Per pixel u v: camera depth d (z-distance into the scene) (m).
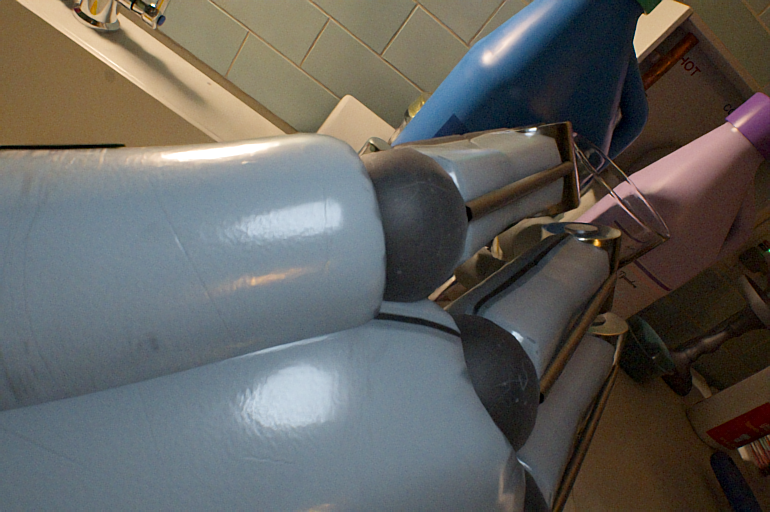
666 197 0.397
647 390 0.544
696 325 0.762
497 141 0.072
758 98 0.368
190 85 0.589
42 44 0.512
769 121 0.359
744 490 0.450
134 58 0.552
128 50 0.555
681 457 0.490
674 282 0.427
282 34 0.600
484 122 0.331
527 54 0.311
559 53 0.307
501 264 0.154
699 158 0.389
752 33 0.518
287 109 0.657
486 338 0.052
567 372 0.092
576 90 0.316
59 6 0.526
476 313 0.060
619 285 0.436
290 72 0.627
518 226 0.120
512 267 0.075
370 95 0.629
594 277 0.086
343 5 0.570
